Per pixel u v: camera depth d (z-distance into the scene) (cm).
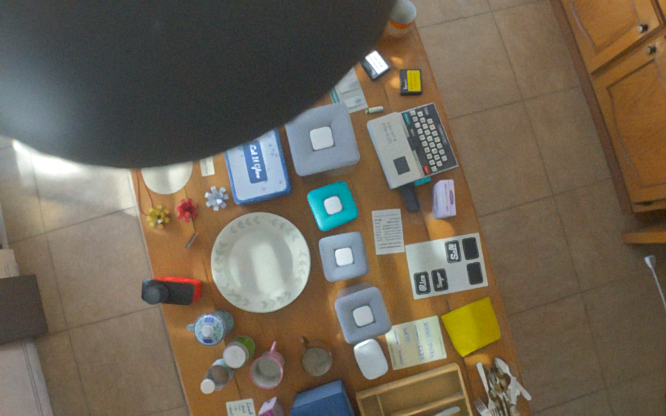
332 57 27.1
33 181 205.9
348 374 125.7
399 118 127.6
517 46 211.5
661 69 155.1
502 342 126.5
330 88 29.4
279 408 122.0
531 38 211.9
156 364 198.9
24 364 189.3
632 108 176.9
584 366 198.8
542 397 197.7
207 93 24.5
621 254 203.2
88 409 197.0
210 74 23.6
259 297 124.6
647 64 161.8
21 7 19.4
